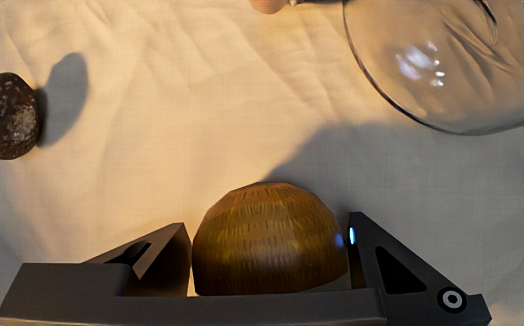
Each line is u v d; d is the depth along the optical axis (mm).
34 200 160
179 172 159
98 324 69
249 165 159
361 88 160
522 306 152
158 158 160
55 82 163
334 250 111
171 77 162
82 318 70
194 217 158
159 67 162
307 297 71
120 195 159
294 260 103
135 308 72
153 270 95
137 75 162
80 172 160
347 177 158
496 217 155
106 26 164
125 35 164
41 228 159
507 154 156
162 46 163
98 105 162
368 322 66
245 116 160
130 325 68
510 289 153
